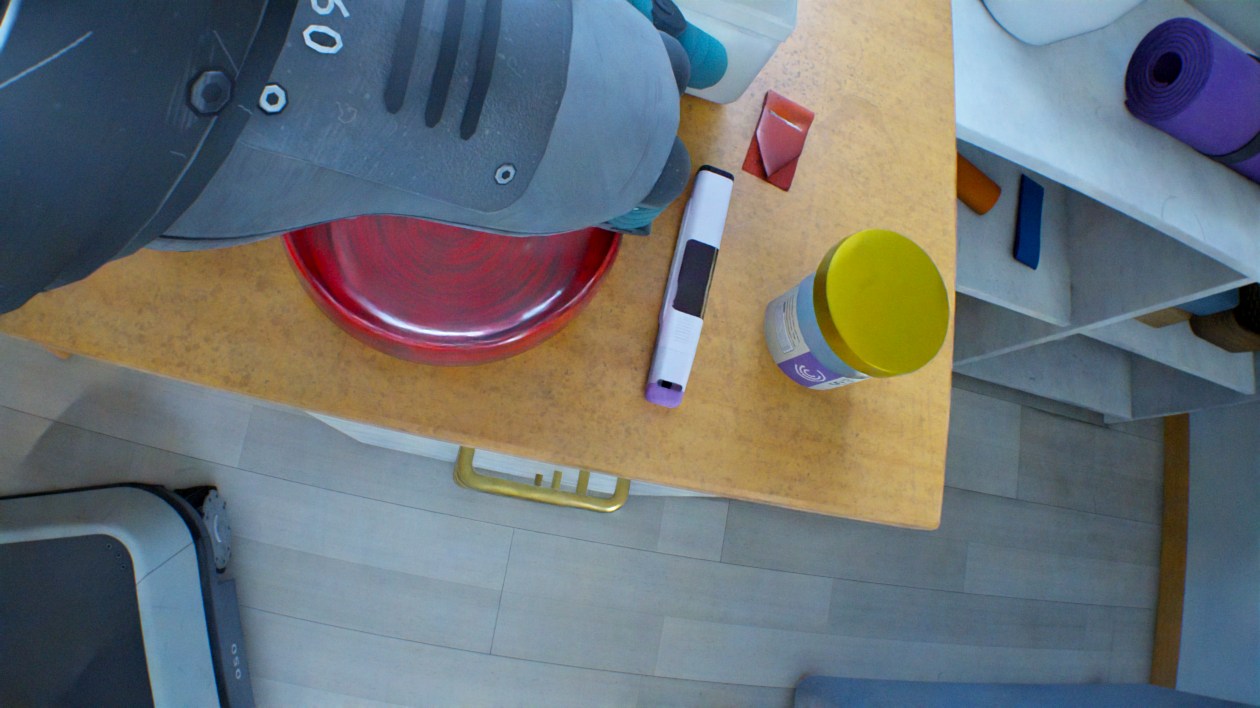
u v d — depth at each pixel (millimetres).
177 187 52
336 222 296
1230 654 1111
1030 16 534
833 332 283
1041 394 1236
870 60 415
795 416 351
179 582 706
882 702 841
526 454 315
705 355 345
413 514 985
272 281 300
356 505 967
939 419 373
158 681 648
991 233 903
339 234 295
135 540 673
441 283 306
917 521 357
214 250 296
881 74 415
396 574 961
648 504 1074
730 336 351
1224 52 505
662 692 1019
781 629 1086
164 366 281
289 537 933
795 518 1130
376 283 296
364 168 73
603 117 94
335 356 301
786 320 321
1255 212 642
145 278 285
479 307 306
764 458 342
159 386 925
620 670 1011
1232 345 971
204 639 716
